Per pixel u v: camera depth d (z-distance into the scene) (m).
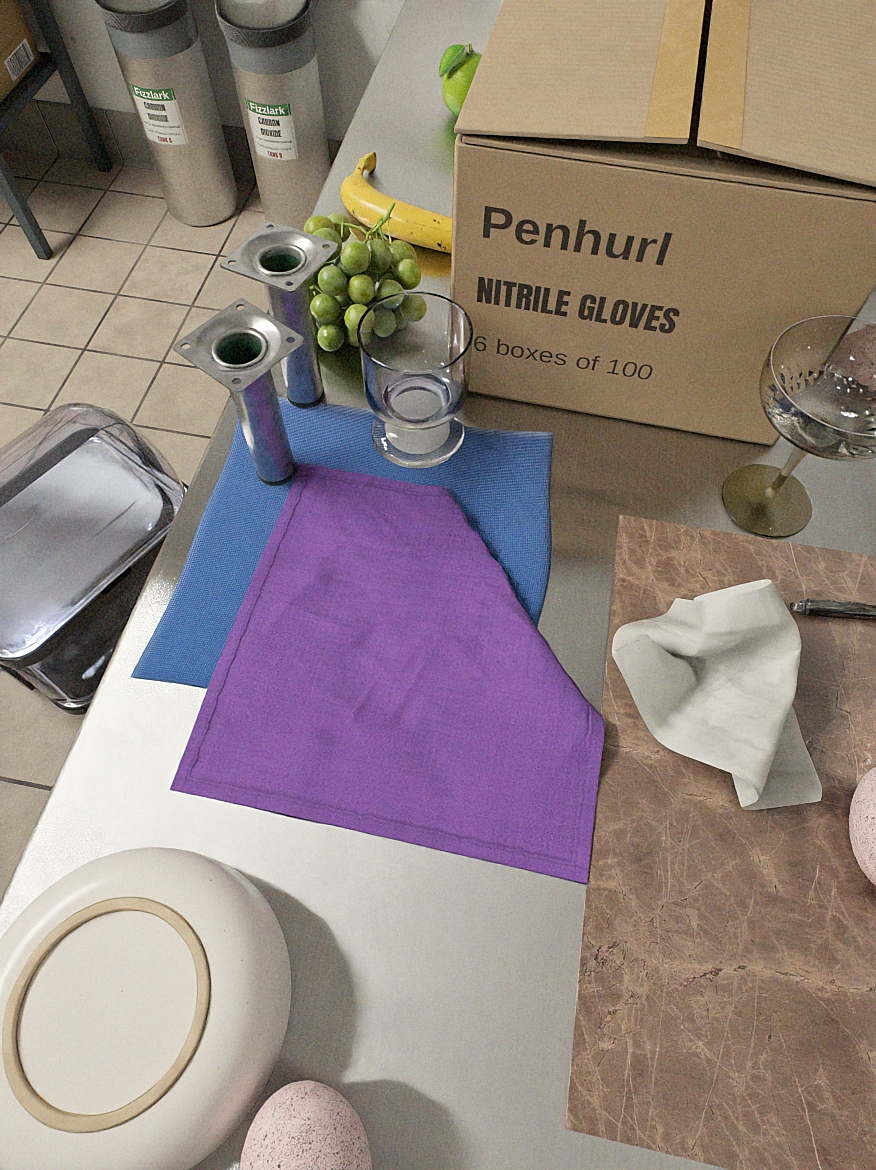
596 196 0.449
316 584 0.524
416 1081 0.383
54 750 1.351
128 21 1.642
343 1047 0.390
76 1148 0.325
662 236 0.461
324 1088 0.350
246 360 0.492
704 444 0.594
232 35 1.635
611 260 0.483
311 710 0.477
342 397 0.614
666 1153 0.369
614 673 0.493
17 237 2.056
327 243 0.511
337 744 0.468
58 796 0.452
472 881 0.431
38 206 2.123
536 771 0.461
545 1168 0.367
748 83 0.442
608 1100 0.379
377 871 0.433
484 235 0.488
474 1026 0.395
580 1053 0.388
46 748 1.353
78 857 0.435
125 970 0.359
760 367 0.529
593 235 0.471
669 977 0.406
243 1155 0.333
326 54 1.864
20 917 0.376
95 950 0.363
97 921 0.369
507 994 0.403
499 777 0.459
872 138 0.427
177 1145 0.330
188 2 1.684
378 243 0.598
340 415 0.603
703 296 0.491
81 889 0.376
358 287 0.590
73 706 1.361
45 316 1.905
